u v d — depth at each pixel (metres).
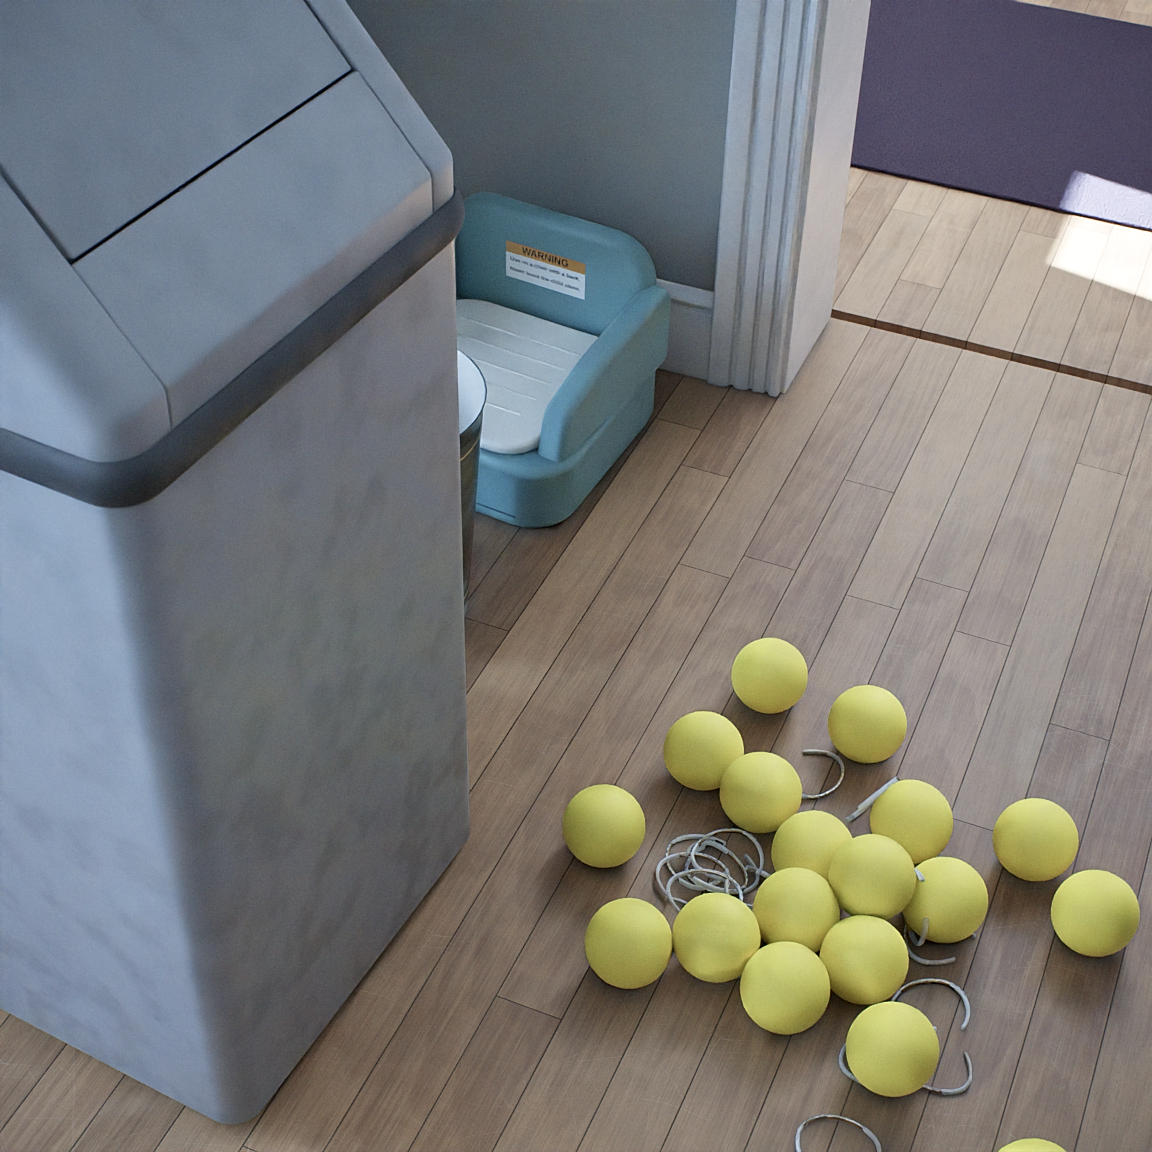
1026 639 1.767
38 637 1.049
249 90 1.023
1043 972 1.460
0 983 1.366
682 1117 1.352
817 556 1.858
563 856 1.546
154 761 1.070
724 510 1.914
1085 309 2.235
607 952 1.402
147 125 0.966
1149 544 1.884
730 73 1.865
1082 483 1.962
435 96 2.028
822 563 1.850
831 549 1.868
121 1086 1.362
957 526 1.901
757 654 1.645
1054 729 1.673
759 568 1.842
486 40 1.958
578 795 1.520
